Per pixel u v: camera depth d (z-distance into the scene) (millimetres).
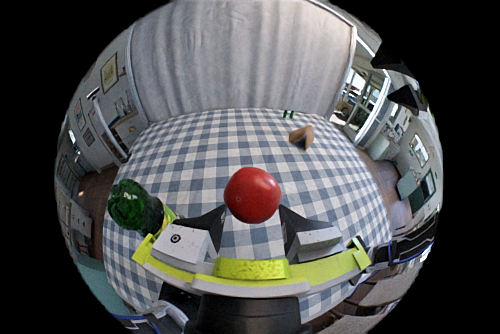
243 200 95
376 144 1622
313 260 57
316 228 73
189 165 367
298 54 330
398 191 1338
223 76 456
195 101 552
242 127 509
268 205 96
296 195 329
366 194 344
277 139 474
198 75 411
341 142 549
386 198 1185
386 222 253
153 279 146
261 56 361
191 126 508
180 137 455
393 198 1188
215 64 383
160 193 298
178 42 182
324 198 327
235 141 446
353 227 265
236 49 314
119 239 173
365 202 321
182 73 371
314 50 284
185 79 411
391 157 1955
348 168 422
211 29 172
